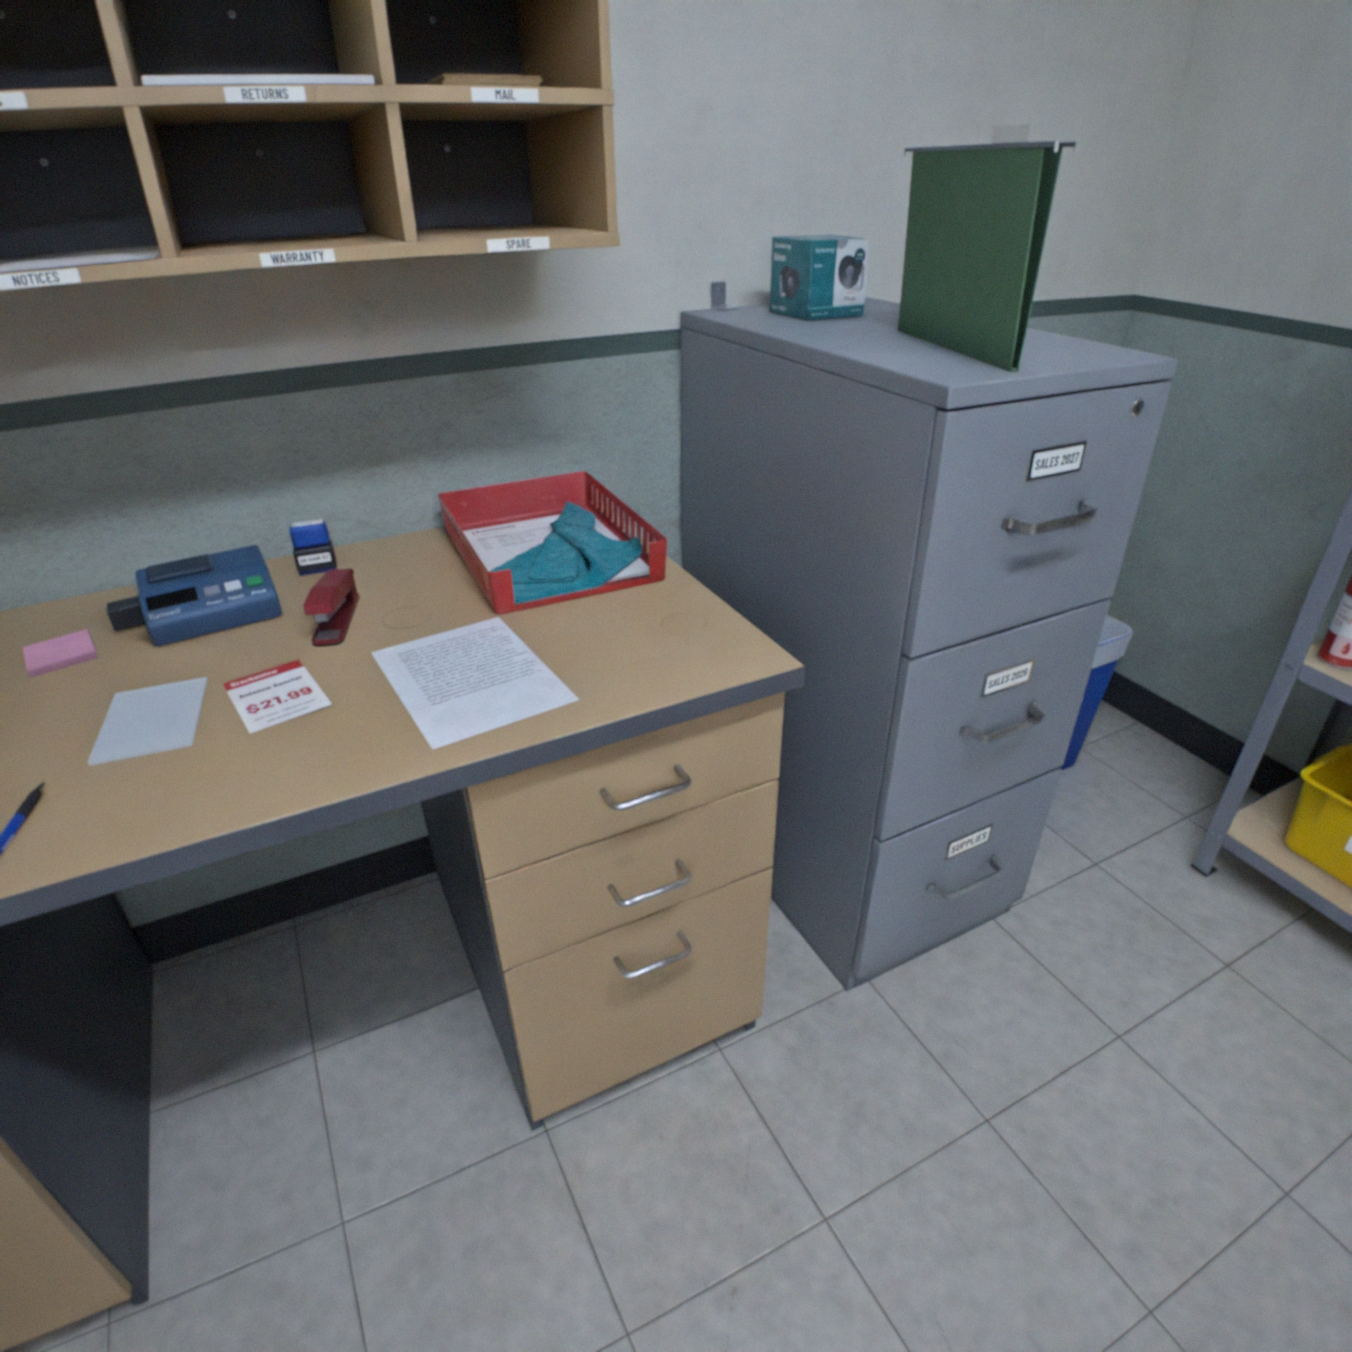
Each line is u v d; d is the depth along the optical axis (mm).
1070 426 1006
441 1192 1161
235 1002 1434
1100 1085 1291
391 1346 996
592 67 920
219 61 957
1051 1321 1013
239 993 1450
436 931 1576
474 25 1059
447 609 1110
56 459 1078
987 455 962
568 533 1267
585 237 980
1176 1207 1127
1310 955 1498
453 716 891
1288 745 1811
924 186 1064
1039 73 1487
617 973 1121
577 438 1415
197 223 1024
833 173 1399
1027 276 916
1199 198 1682
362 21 832
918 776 1205
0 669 983
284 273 1103
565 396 1370
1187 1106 1256
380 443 1268
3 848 707
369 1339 1002
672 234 1324
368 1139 1227
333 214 1090
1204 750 2001
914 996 1444
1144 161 1699
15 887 674
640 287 1341
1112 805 1873
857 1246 1098
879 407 999
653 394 1441
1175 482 1902
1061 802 1884
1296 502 1671
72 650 1002
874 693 1158
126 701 913
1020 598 1120
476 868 961
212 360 1112
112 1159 1061
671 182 1284
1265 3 1468
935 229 1056
